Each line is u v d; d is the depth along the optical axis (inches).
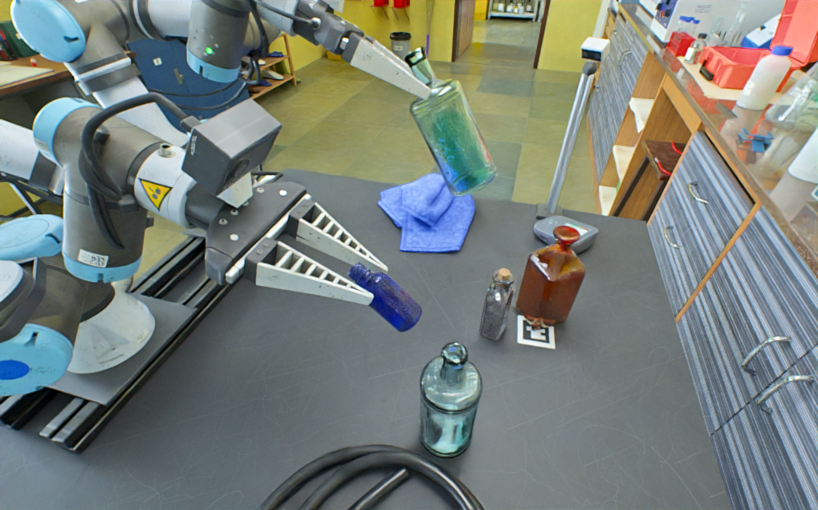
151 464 19.68
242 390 22.86
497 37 242.84
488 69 186.74
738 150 36.88
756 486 27.00
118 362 22.07
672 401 22.49
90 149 11.30
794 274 27.33
